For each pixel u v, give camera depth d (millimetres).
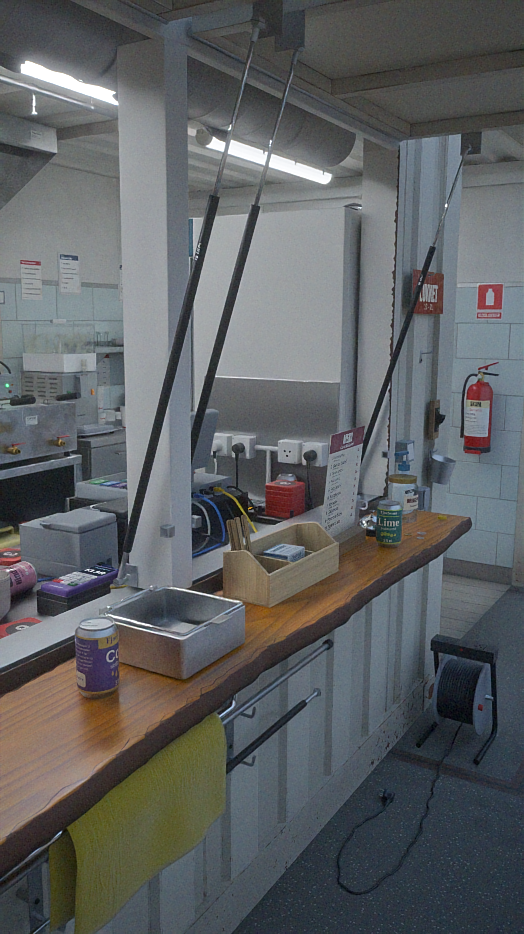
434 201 2769
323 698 2397
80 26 1680
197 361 2810
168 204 1520
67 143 3952
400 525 2084
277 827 2206
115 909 1148
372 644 2641
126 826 1154
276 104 2347
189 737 1303
